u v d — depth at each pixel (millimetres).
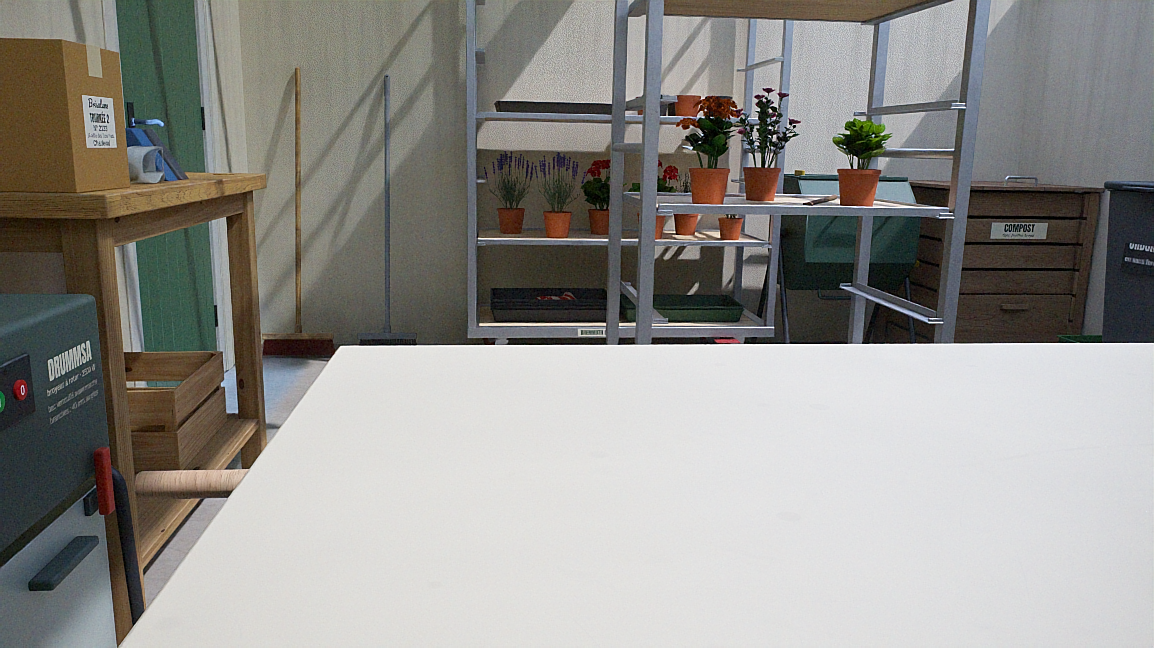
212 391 2376
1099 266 3847
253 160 4052
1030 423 521
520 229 4007
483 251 4245
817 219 3754
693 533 363
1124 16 3694
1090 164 3904
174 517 1808
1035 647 284
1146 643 287
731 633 288
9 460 1073
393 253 4204
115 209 1438
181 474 913
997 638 288
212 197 1945
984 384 607
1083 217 3855
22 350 1104
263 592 308
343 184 4115
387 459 440
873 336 4515
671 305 4225
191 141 3344
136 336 2757
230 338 3761
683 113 3773
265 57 3967
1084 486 423
